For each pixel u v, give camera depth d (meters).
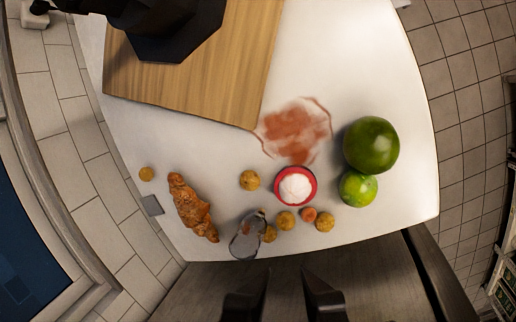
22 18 0.253
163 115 0.327
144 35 0.232
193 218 0.329
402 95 0.209
